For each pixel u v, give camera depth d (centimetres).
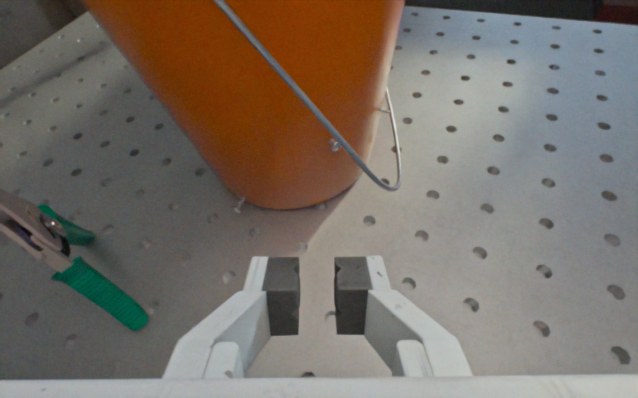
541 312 26.5
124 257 33.4
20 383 5.8
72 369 27.6
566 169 34.1
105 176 40.3
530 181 33.7
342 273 9.5
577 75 42.1
